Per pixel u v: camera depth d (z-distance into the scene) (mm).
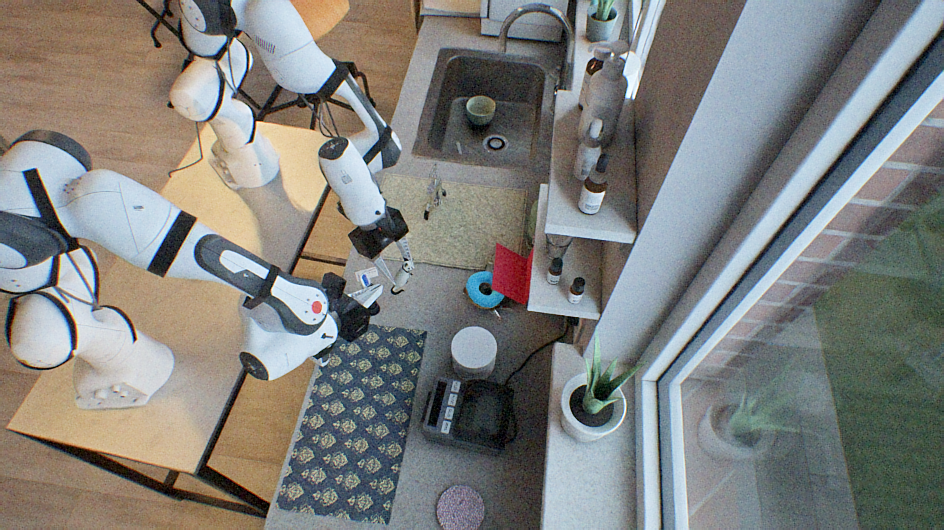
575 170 826
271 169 1626
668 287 873
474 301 1356
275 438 2101
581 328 1167
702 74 580
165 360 1299
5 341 2290
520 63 1916
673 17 737
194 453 1214
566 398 992
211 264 845
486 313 1388
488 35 1990
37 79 3158
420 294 1414
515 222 1536
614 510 979
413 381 1288
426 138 1706
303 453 1195
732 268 723
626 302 929
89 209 753
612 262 946
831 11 476
